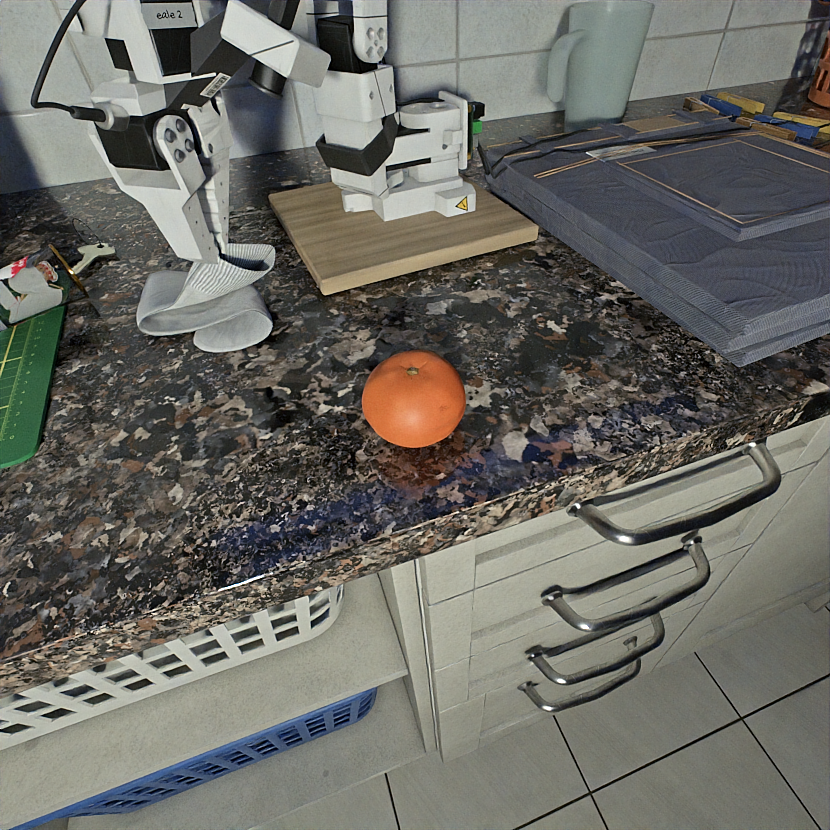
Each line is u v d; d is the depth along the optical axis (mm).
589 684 802
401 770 907
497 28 603
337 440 264
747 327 270
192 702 525
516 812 858
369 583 615
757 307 275
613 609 548
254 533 226
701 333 297
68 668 207
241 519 231
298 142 613
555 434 262
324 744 797
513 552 369
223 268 319
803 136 579
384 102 346
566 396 282
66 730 510
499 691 612
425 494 238
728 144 439
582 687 799
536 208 422
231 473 251
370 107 338
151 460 259
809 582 874
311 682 536
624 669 818
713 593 662
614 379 291
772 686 981
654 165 408
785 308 274
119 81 237
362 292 368
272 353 320
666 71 711
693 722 944
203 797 753
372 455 256
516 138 609
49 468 257
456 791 882
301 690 530
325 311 352
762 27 717
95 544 224
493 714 714
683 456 270
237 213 478
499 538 363
